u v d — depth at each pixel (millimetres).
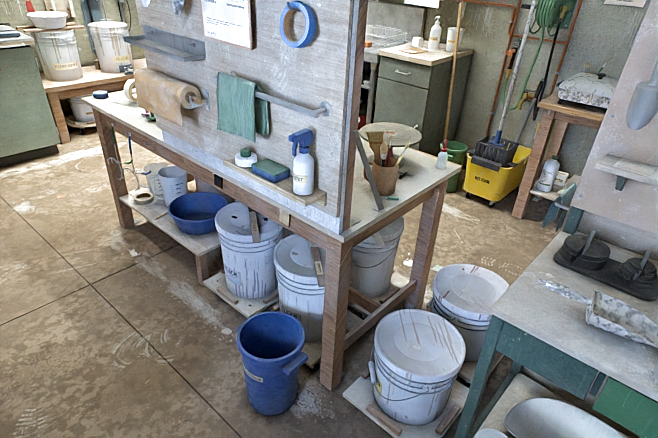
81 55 4069
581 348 1033
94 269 2445
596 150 1283
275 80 1325
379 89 3323
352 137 1271
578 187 1350
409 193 1665
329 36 1134
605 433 1480
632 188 1259
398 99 3244
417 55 3080
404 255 2662
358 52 1151
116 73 3982
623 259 1332
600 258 1237
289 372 1567
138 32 4352
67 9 3843
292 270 1756
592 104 2537
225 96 1389
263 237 1964
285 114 1350
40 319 2129
